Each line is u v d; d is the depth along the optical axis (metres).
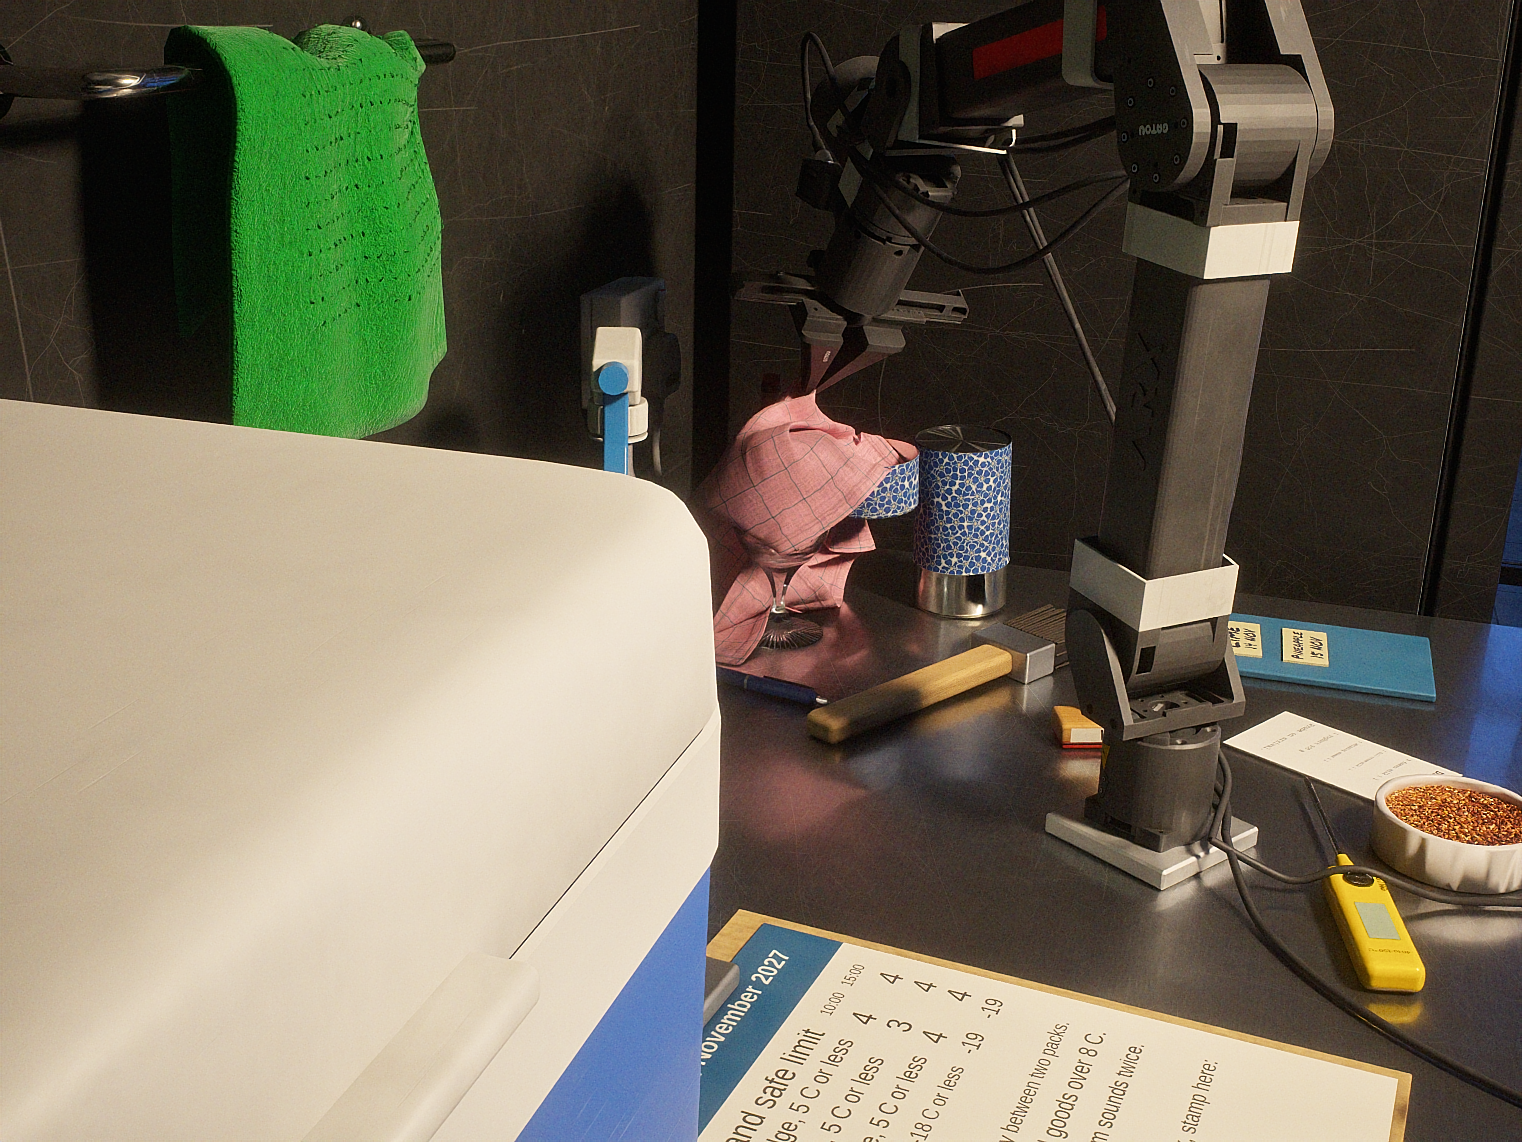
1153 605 0.884
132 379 0.777
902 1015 0.783
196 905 0.220
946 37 0.985
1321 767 1.039
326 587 0.324
